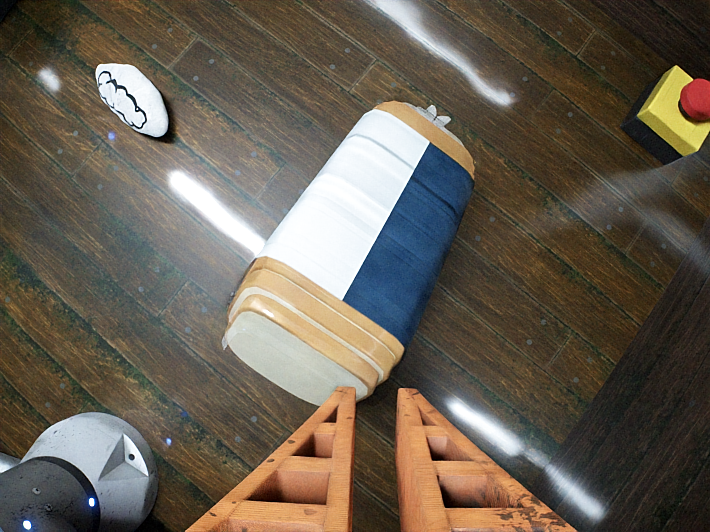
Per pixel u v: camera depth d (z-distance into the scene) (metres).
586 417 0.443
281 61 0.484
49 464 0.336
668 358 0.394
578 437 0.432
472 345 0.456
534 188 0.478
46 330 0.442
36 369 0.437
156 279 0.452
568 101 0.491
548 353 0.458
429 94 0.486
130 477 0.390
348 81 0.484
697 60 0.470
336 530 0.053
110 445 0.392
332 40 0.489
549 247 0.471
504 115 0.486
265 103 0.478
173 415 0.438
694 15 0.429
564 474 0.411
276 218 0.464
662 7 0.449
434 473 0.066
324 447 0.078
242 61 0.482
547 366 0.457
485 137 0.482
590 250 0.472
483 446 0.445
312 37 0.488
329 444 0.078
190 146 0.469
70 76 0.474
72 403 0.435
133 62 0.478
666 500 0.293
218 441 0.437
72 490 0.327
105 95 0.449
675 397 0.354
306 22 0.490
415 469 0.067
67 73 0.474
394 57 0.489
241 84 0.479
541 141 0.484
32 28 0.479
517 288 0.465
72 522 0.309
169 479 0.430
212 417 0.439
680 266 0.472
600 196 0.480
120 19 0.484
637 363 0.430
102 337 0.444
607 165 0.484
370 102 0.482
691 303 0.415
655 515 0.292
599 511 0.341
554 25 0.502
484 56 0.493
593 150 0.486
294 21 0.490
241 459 0.435
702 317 0.388
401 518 0.080
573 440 0.436
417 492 0.062
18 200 0.456
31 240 0.452
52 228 0.454
